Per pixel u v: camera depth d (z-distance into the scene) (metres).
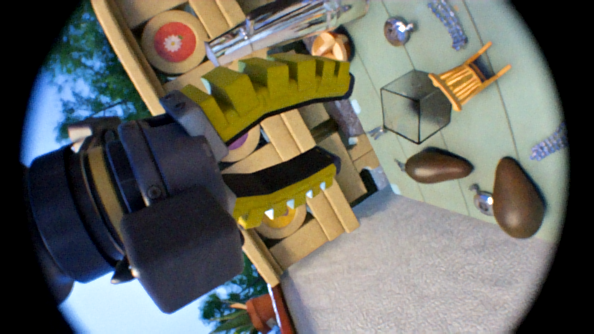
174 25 0.553
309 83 0.097
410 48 0.361
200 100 0.075
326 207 0.686
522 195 0.273
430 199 0.539
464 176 0.377
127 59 0.495
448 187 0.461
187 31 0.563
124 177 0.066
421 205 0.679
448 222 0.560
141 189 0.064
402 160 0.557
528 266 0.346
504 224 0.289
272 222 0.669
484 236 0.463
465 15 0.255
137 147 0.066
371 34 0.418
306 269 0.688
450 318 0.357
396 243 0.596
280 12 0.336
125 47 0.491
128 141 0.067
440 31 0.299
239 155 0.622
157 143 0.069
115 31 0.480
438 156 0.402
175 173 0.069
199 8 0.548
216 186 0.076
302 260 0.739
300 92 0.097
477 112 0.318
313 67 0.095
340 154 0.699
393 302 0.447
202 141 0.075
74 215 0.055
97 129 0.127
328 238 0.704
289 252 0.685
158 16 0.537
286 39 0.363
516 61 0.231
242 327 0.686
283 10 0.336
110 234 0.064
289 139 0.638
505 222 0.287
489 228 0.471
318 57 0.113
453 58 0.305
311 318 0.515
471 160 0.373
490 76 0.272
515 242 0.403
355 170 0.717
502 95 0.270
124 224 0.056
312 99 0.106
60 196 0.054
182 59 0.568
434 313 0.381
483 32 0.248
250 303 0.718
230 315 0.695
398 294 0.457
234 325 0.642
